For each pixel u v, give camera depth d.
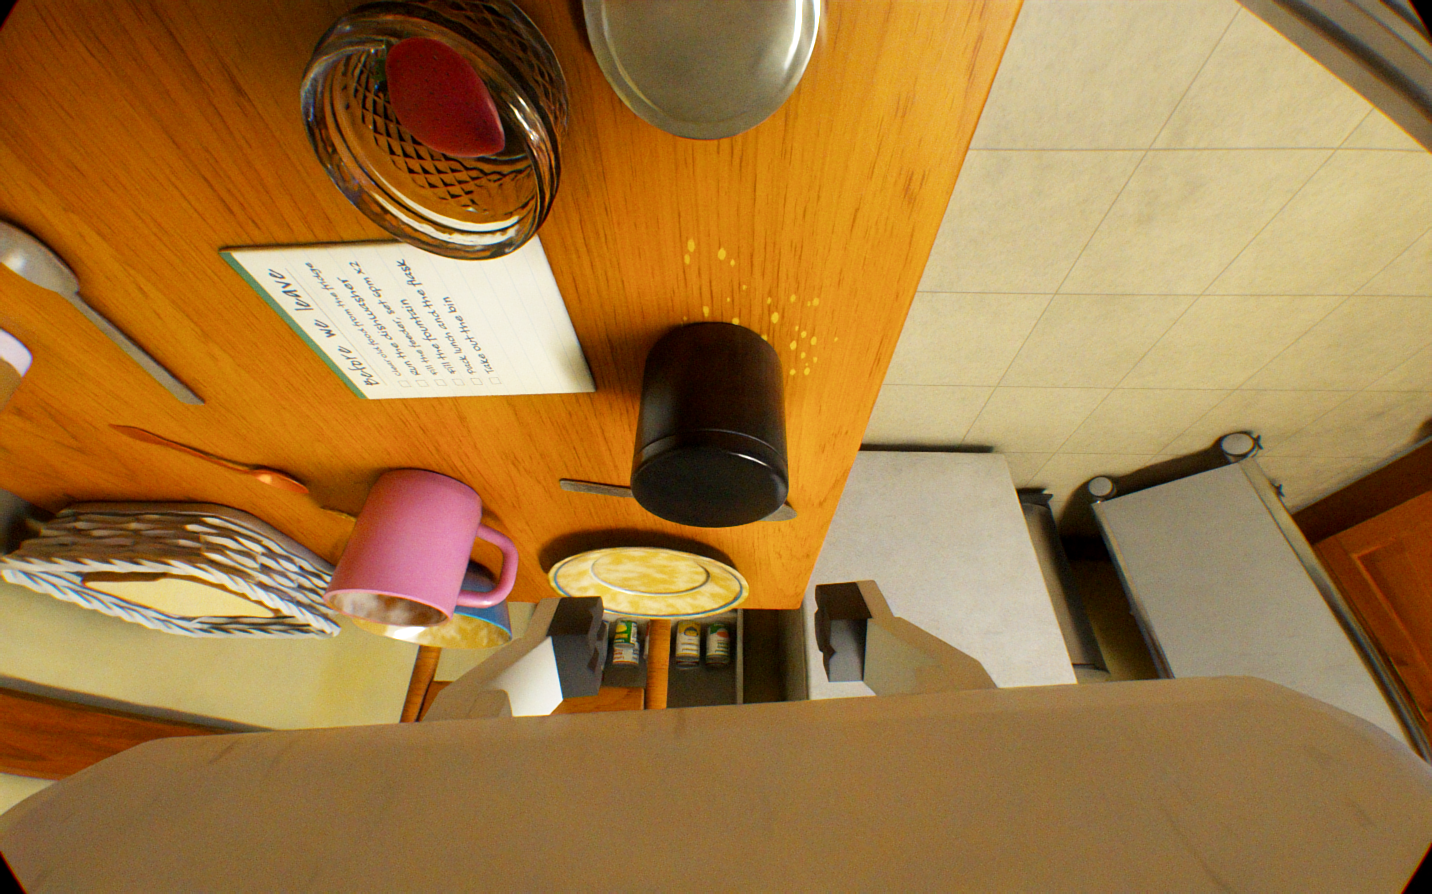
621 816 0.072
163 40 0.184
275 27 0.180
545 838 0.070
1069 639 1.618
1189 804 0.071
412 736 0.086
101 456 0.405
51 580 0.467
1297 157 0.933
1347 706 1.224
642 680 1.865
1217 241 1.065
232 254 0.249
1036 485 1.836
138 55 0.188
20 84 0.195
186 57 0.188
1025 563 1.411
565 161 0.213
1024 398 1.466
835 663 0.127
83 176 0.225
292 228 0.241
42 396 0.347
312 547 0.537
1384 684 1.194
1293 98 0.859
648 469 0.250
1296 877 0.062
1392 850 0.064
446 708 0.101
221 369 0.320
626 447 0.377
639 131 0.203
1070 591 1.714
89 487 0.445
